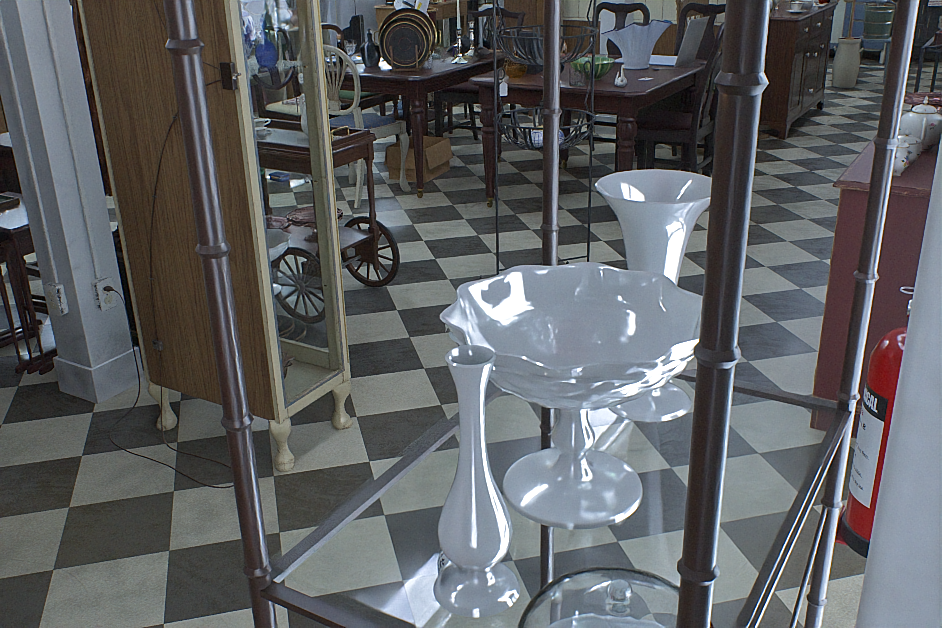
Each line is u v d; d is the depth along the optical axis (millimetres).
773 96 6978
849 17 10266
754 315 4029
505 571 622
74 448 3142
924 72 9673
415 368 3636
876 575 78
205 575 2516
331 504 2807
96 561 2583
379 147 7126
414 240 5067
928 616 77
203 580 2497
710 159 5663
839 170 6191
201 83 507
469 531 577
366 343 3859
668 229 752
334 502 2816
